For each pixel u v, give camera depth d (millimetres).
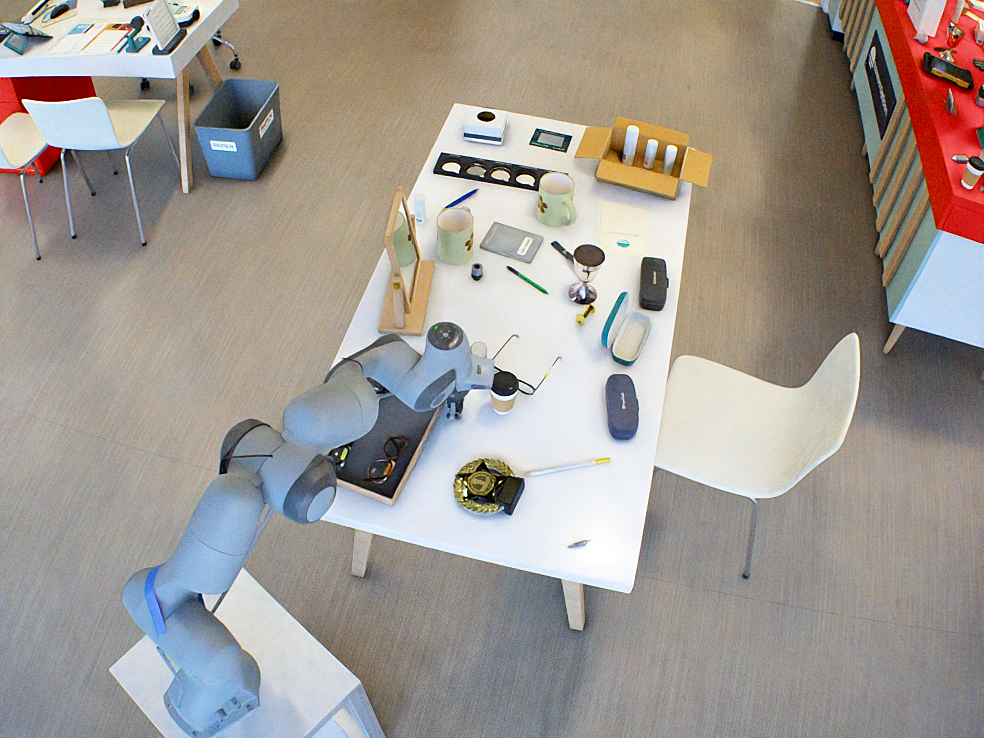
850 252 3388
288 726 1550
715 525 2625
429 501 1808
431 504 1804
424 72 4011
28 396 2810
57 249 3253
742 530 2616
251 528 1273
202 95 3894
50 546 2472
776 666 2349
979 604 2452
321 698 1590
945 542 2593
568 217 2302
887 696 2279
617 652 2375
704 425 2306
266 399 2845
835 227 3475
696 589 2495
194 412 2802
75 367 2895
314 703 1583
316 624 2391
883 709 2255
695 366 2419
